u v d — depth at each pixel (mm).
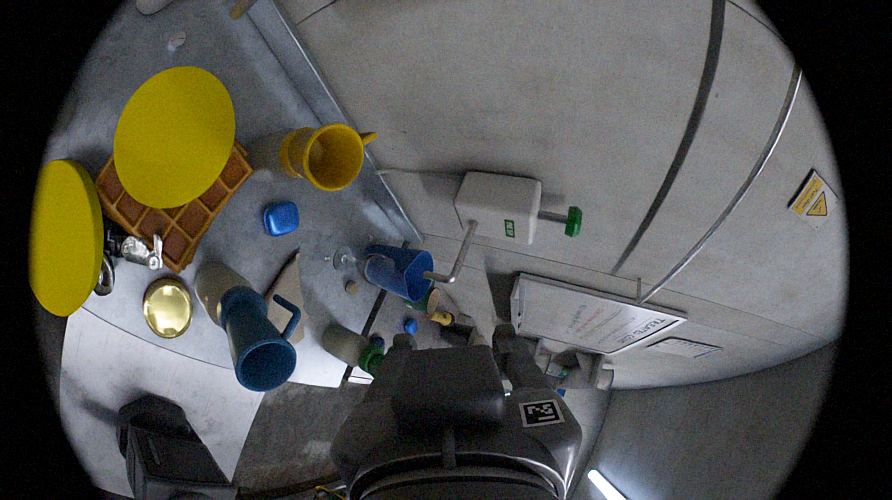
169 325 193
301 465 1524
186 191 165
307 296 443
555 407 74
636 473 1203
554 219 346
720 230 224
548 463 51
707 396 847
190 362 330
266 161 306
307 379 469
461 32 191
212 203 219
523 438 58
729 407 589
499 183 356
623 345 822
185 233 189
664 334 616
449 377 71
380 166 468
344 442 67
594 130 235
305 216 403
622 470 1443
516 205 331
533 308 824
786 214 102
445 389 64
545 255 531
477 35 190
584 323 767
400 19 191
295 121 327
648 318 542
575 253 475
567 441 60
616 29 121
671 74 124
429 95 286
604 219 355
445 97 281
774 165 88
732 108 97
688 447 786
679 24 75
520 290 710
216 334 276
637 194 279
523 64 203
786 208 98
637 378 1439
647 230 323
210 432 352
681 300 423
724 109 106
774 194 109
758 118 75
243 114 244
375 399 117
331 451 66
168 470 136
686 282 365
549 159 308
